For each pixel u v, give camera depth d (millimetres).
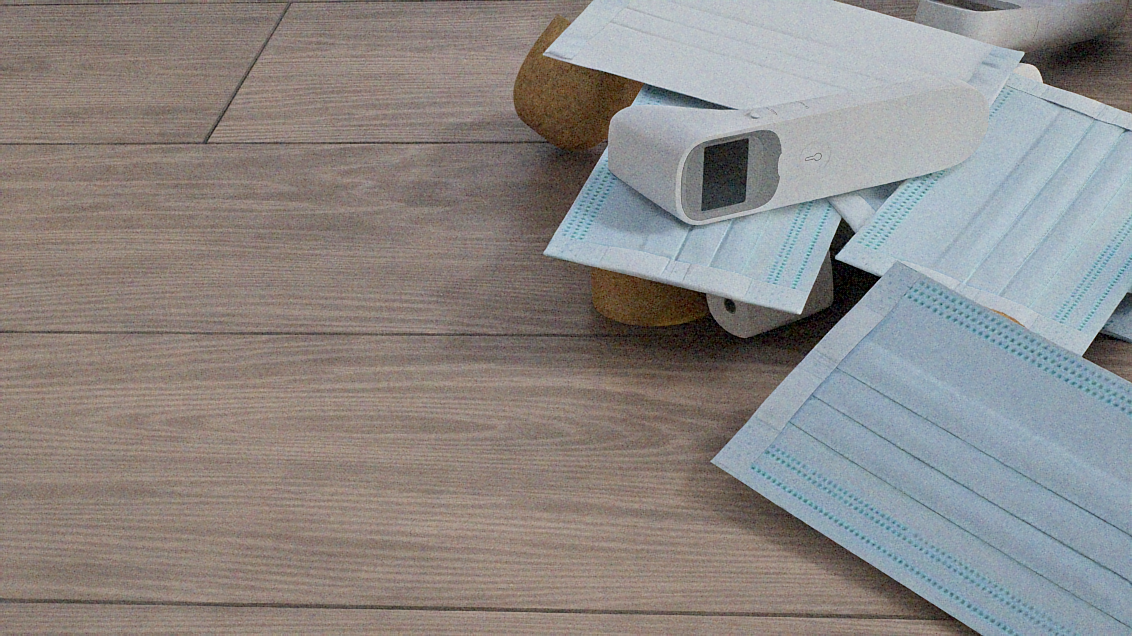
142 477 901
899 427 839
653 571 829
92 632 813
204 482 896
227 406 946
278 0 1352
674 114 955
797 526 850
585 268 1037
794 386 866
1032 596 782
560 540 849
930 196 989
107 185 1139
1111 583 772
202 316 1015
